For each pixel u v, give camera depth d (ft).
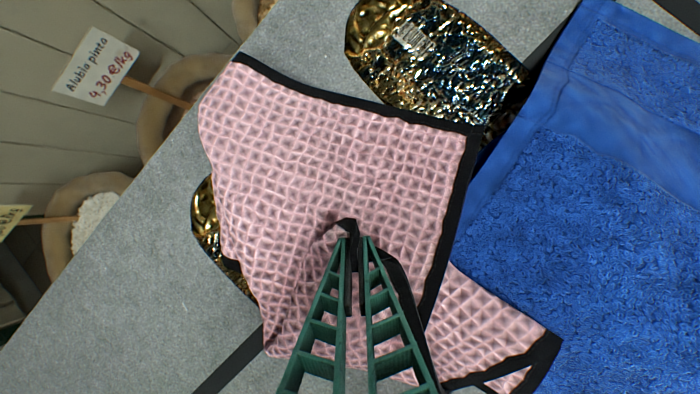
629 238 0.369
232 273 0.592
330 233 0.390
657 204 0.369
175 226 0.626
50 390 0.690
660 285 0.355
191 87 2.331
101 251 0.661
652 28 0.456
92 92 1.693
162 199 0.632
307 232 0.514
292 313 0.459
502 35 0.509
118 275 0.653
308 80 0.573
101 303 0.662
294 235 0.515
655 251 0.362
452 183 0.482
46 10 1.593
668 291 0.352
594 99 0.415
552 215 0.413
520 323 0.402
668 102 0.436
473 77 0.509
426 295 0.449
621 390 0.388
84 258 0.670
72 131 2.230
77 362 0.675
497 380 0.451
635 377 0.374
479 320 0.421
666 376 0.359
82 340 0.672
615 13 0.465
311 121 0.543
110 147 2.608
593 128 0.391
